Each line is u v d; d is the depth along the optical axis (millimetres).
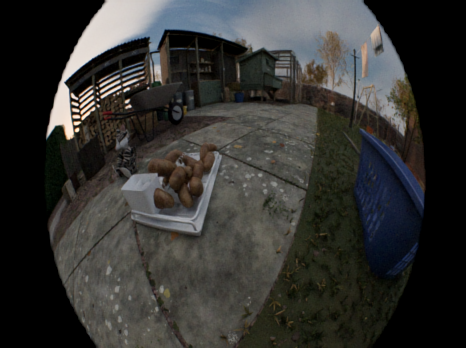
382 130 2665
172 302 186
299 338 113
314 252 256
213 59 3871
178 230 314
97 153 825
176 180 332
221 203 431
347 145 902
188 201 349
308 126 1318
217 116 1872
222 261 276
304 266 238
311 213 360
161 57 2320
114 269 192
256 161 643
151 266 244
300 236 305
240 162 644
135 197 288
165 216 313
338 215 320
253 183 505
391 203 92
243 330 152
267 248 294
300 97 6269
